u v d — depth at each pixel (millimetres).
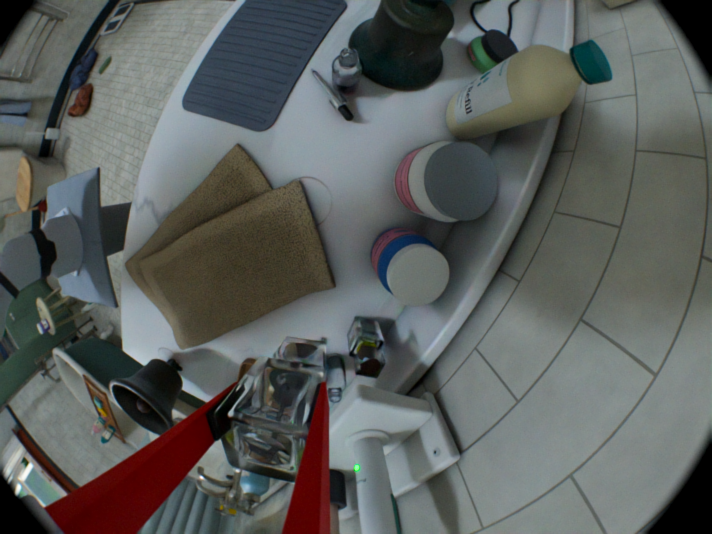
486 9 190
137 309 303
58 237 258
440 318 235
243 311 294
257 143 251
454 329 223
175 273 281
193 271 281
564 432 77
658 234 56
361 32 194
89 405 836
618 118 87
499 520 66
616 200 97
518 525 52
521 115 138
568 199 149
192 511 468
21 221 627
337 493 173
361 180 272
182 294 290
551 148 173
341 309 319
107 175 939
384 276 237
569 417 80
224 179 256
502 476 94
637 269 71
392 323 330
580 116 137
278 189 260
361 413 170
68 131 753
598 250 108
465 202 181
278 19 196
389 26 149
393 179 268
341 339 333
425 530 103
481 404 155
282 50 213
